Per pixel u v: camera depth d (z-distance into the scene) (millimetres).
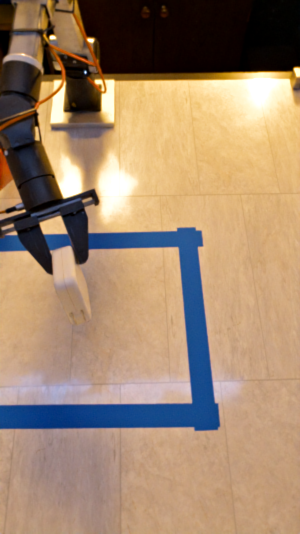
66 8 837
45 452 757
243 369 827
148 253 940
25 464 749
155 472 745
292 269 925
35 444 763
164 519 713
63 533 703
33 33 681
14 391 804
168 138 1091
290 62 2167
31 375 818
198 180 1031
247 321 871
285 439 771
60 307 881
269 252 944
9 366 826
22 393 803
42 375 818
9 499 724
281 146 1082
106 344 847
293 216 987
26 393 803
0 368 824
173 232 965
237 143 1085
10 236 956
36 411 788
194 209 993
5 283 904
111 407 793
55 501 723
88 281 908
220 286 906
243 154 1069
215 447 764
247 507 722
